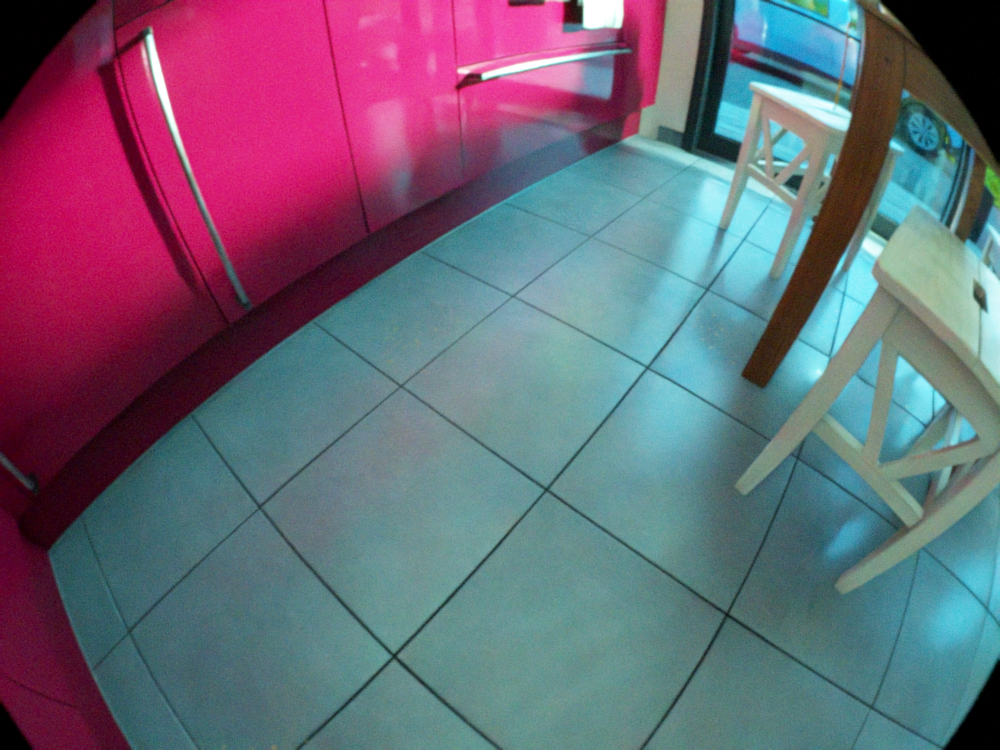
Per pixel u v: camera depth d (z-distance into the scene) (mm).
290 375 854
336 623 571
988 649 359
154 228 520
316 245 783
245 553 632
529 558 624
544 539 641
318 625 568
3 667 205
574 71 1034
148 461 738
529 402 793
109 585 581
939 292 295
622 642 545
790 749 416
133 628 542
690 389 799
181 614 565
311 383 839
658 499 670
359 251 939
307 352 891
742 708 469
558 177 1343
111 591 575
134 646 523
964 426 706
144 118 408
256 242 680
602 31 1004
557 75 997
